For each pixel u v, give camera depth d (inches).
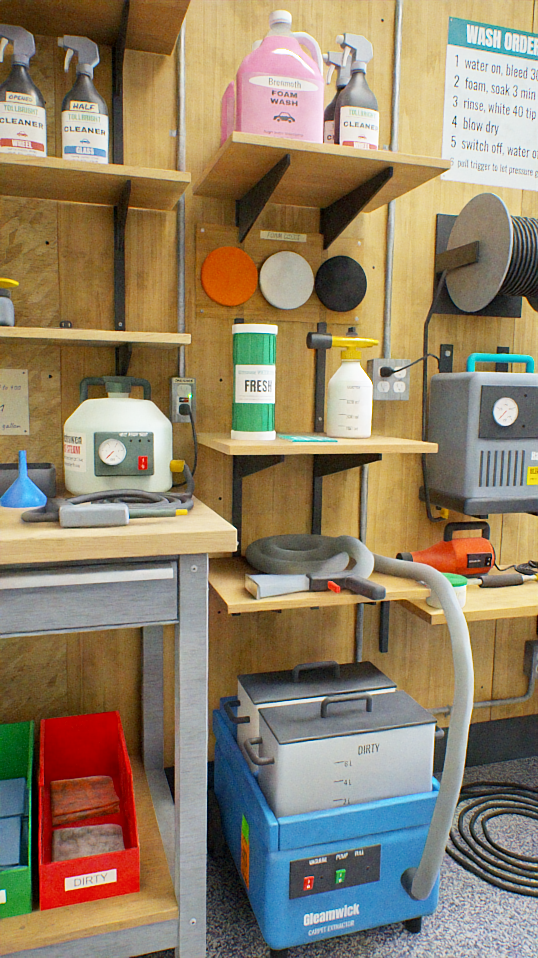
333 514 74.21
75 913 48.86
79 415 56.85
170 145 64.46
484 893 62.57
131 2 54.18
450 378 69.94
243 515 71.23
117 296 64.27
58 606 44.25
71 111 55.73
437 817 52.10
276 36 55.24
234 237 66.76
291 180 59.82
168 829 59.50
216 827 64.56
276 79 54.98
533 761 85.15
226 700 68.40
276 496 72.03
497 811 74.08
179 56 63.07
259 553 65.32
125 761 56.29
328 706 57.10
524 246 65.02
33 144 55.14
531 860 66.63
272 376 59.90
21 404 63.47
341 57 61.00
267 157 53.98
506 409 66.88
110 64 62.06
